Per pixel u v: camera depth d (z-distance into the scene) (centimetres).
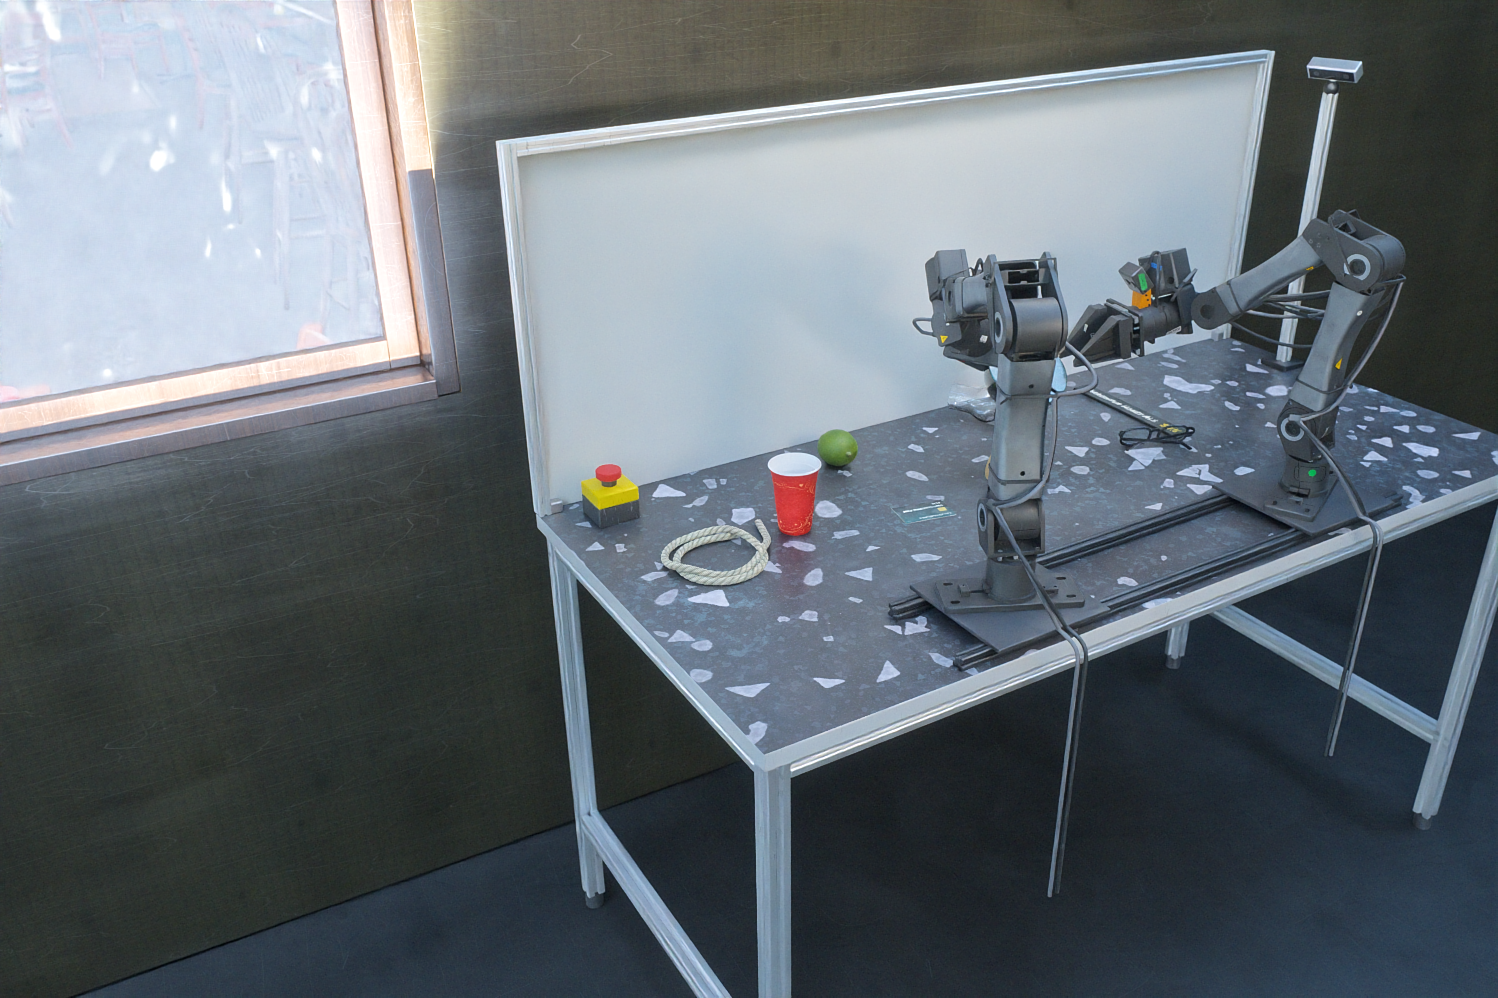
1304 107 277.1
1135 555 185.9
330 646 215.7
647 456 208.0
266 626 208.7
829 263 211.3
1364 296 177.4
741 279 203.9
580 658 211.7
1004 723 283.9
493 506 220.1
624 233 190.5
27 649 191.5
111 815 208.5
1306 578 337.6
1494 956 221.2
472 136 193.5
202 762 212.7
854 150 205.2
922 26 223.4
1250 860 243.8
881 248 215.5
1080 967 221.2
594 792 224.6
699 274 199.7
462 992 218.7
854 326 219.0
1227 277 262.3
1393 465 211.3
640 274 194.5
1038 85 216.9
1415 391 339.7
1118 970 220.5
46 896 208.6
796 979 220.1
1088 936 227.6
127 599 195.9
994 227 226.2
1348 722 281.7
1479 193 319.3
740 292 204.8
